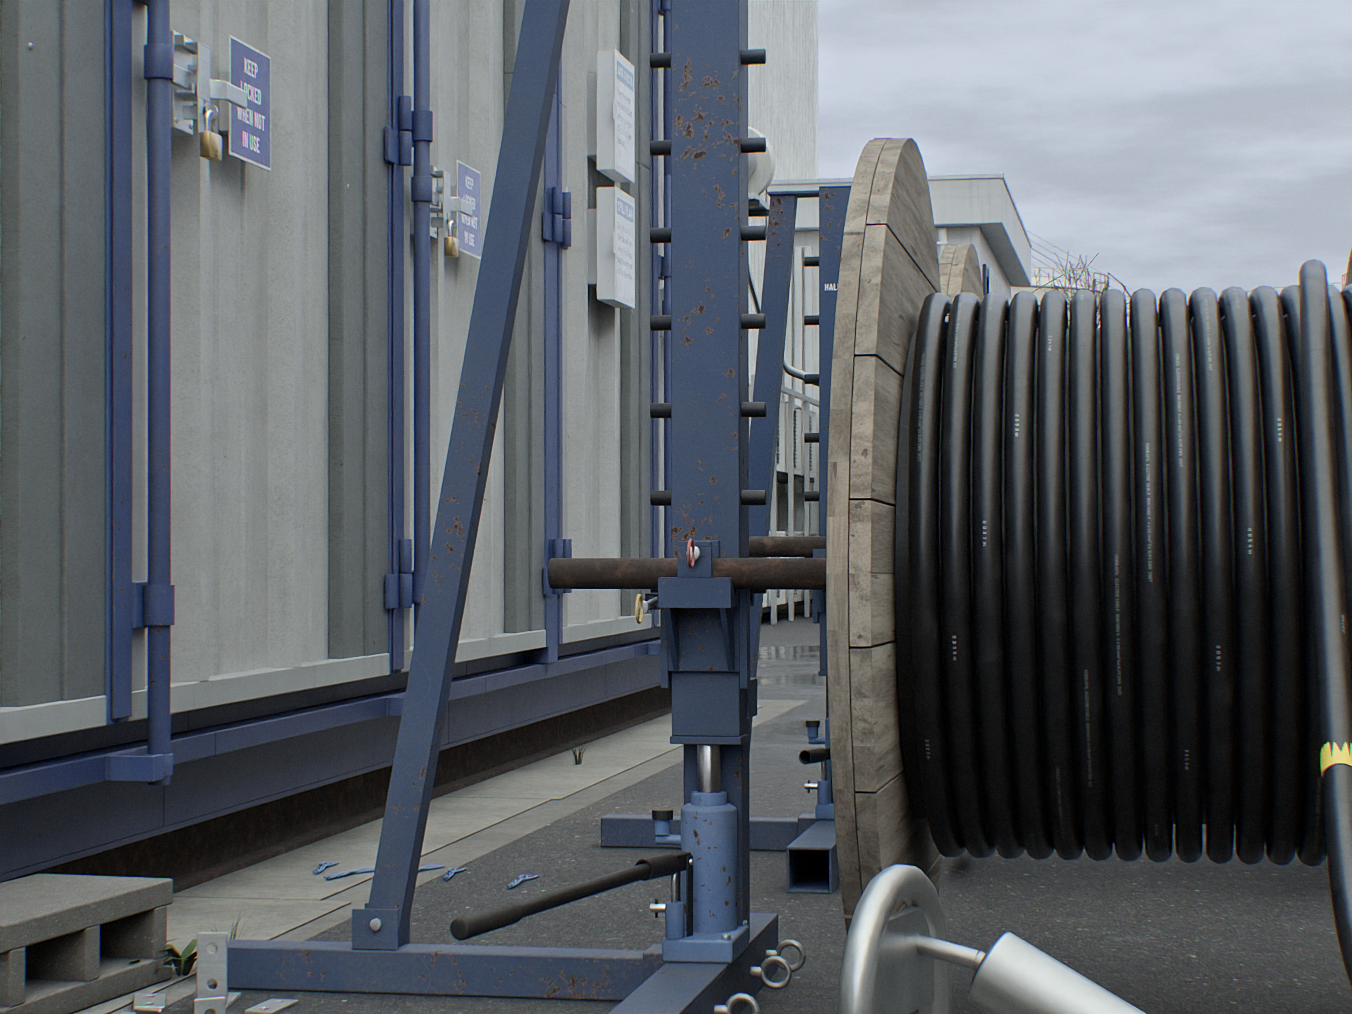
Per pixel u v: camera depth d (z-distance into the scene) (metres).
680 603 3.195
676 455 3.279
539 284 6.360
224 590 4.298
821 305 4.908
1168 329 2.919
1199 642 2.785
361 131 4.954
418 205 5.185
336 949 3.447
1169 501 2.790
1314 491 2.595
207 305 4.108
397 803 3.435
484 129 5.862
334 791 5.414
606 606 7.222
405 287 5.211
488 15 5.867
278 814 5.067
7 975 3.137
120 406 3.743
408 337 5.230
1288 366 2.847
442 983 3.418
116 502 3.727
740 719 3.266
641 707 8.680
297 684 4.537
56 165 3.574
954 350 2.934
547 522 6.418
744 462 3.306
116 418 3.729
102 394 3.706
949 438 2.854
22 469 3.462
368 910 3.438
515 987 3.399
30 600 3.485
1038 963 1.560
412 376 5.382
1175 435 2.809
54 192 3.567
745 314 3.286
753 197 15.173
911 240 3.106
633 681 8.026
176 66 3.918
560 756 7.142
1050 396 2.862
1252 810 2.868
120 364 3.744
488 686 5.918
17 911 3.231
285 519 4.517
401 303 5.148
